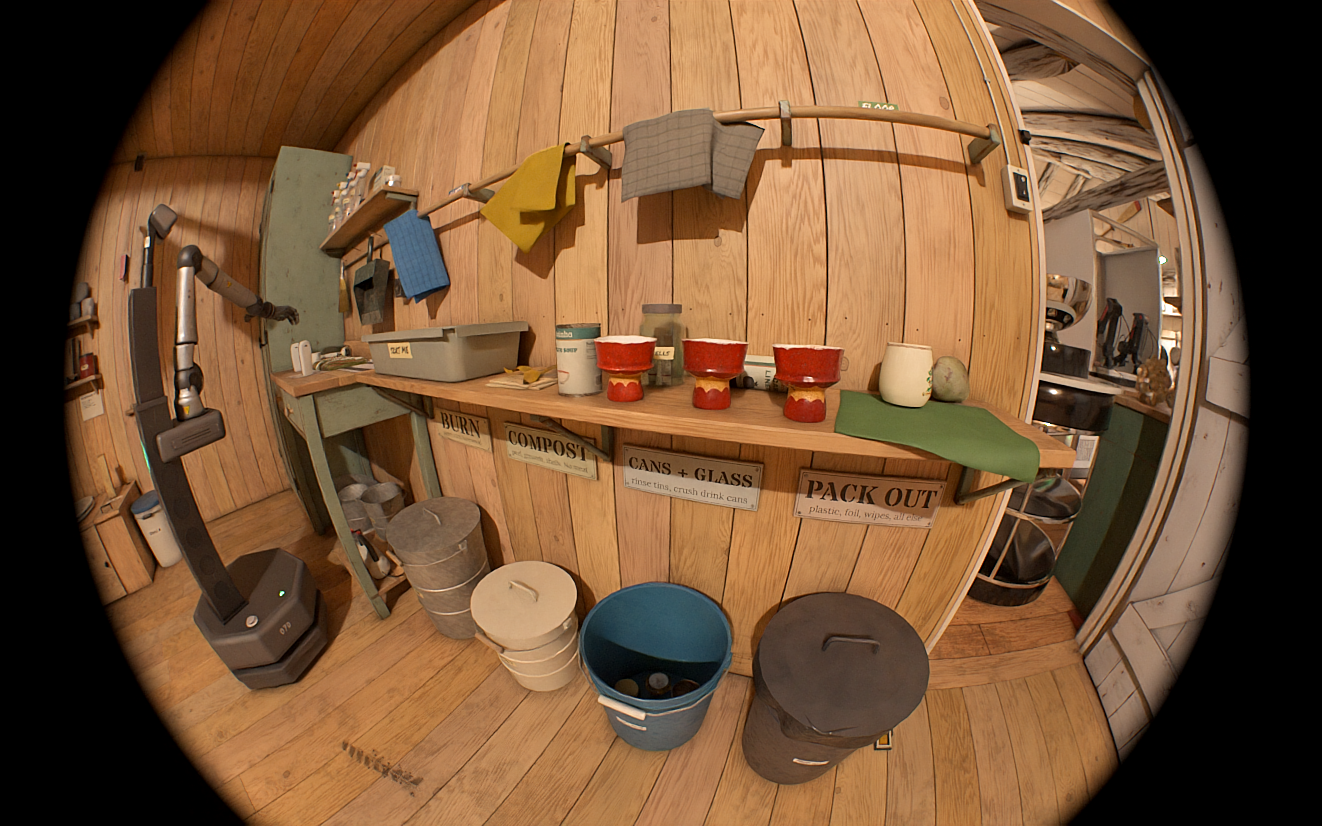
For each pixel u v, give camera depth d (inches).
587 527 32.15
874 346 19.25
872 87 14.57
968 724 13.92
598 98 22.29
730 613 27.95
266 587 18.60
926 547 19.76
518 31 23.18
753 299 21.83
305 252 38.78
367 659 23.60
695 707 18.60
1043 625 19.55
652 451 26.81
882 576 21.59
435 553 28.20
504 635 23.07
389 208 34.54
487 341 24.40
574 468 30.47
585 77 22.16
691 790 16.28
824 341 21.13
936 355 17.57
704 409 15.84
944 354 17.32
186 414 11.87
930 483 18.74
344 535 27.66
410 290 30.24
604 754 20.03
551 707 24.78
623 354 15.89
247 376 43.62
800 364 12.76
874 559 21.68
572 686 27.82
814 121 17.12
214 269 14.63
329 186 39.39
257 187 34.86
